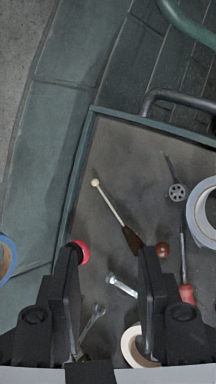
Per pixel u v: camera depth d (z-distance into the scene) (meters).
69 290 0.113
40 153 0.577
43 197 0.644
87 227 0.631
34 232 0.665
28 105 0.488
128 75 0.696
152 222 0.569
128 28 0.593
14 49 0.388
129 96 0.745
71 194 0.615
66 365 0.075
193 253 0.550
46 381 0.069
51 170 0.629
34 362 0.083
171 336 0.097
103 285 0.647
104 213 0.607
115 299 0.643
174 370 0.076
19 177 0.556
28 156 0.552
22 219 0.613
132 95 0.754
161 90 0.565
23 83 0.449
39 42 0.423
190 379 0.073
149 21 0.638
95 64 0.579
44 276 0.132
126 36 0.605
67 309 0.110
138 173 0.558
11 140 0.500
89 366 0.075
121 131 0.553
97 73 0.601
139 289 0.143
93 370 0.074
